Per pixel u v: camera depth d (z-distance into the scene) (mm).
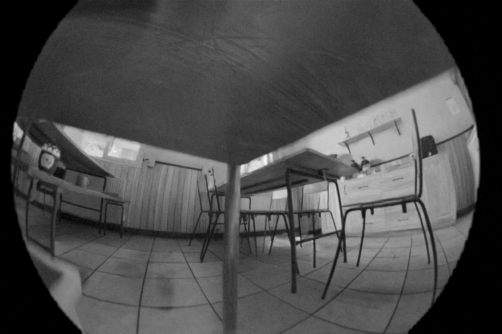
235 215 218
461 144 586
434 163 892
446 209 642
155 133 136
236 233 210
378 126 1781
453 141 737
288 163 821
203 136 144
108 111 95
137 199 1753
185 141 154
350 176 2335
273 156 3306
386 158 1789
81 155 757
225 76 76
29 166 125
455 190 665
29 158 726
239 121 120
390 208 1345
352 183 1914
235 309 169
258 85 83
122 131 128
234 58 65
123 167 1751
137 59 58
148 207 1806
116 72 62
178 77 75
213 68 71
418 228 952
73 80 53
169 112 106
